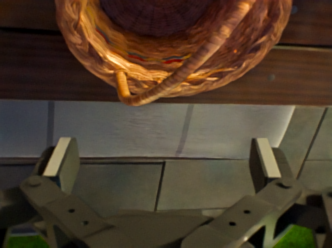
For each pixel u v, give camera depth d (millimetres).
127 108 1075
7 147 1074
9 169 1664
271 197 178
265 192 181
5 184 1700
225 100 768
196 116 1129
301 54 744
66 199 170
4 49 641
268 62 741
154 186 1855
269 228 171
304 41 731
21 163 1659
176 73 391
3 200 184
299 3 690
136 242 157
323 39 736
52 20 631
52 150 218
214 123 1153
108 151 1142
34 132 1063
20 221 189
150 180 1831
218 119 1148
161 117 1110
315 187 2053
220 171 1879
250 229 156
